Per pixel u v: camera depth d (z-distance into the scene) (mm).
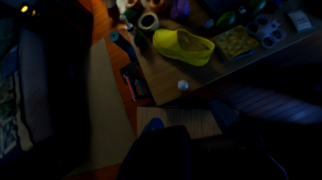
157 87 332
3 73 814
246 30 285
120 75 1213
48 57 1038
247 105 868
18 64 827
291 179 583
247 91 884
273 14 278
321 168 537
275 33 270
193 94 998
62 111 966
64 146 1278
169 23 356
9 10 837
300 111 756
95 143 1165
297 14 253
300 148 719
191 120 366
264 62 879
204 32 322
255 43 251
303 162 581
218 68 297
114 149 1097
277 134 775
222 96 932
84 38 1410
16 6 879
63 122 930
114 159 1080
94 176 1113
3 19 824
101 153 1128
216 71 298
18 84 772
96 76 1297
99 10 1499
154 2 344
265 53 270
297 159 596
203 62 273
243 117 862
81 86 1341
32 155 811
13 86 783
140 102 1108
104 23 1420
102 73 1279
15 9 866
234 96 906
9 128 720
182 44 308
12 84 795
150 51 356
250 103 864
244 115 862
